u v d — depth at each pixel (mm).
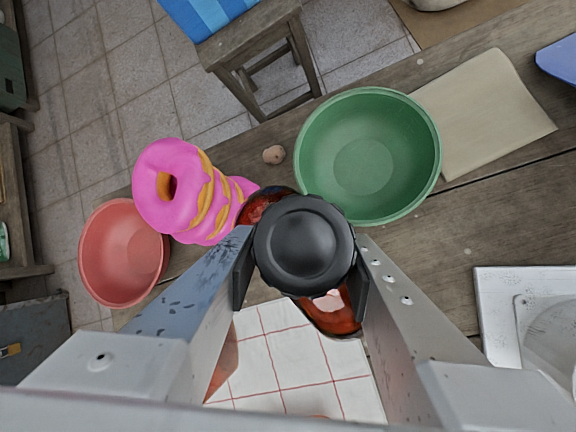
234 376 383
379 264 75
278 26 707
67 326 1504
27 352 1307
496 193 311
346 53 1205
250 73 1205
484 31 330
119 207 421
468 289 311
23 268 1473
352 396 336
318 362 352
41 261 1654
